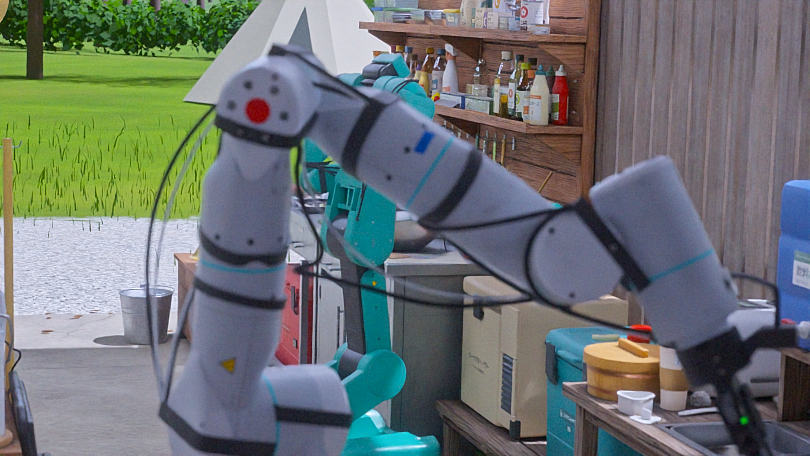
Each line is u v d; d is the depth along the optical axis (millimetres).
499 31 5733
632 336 4583
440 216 1923
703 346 1865
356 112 1925
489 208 1912
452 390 5567
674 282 1813
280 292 1962
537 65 5970
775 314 1823
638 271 1818
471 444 5612
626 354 4072
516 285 2019
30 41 31555
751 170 4548
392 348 5492
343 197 5143
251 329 1942
